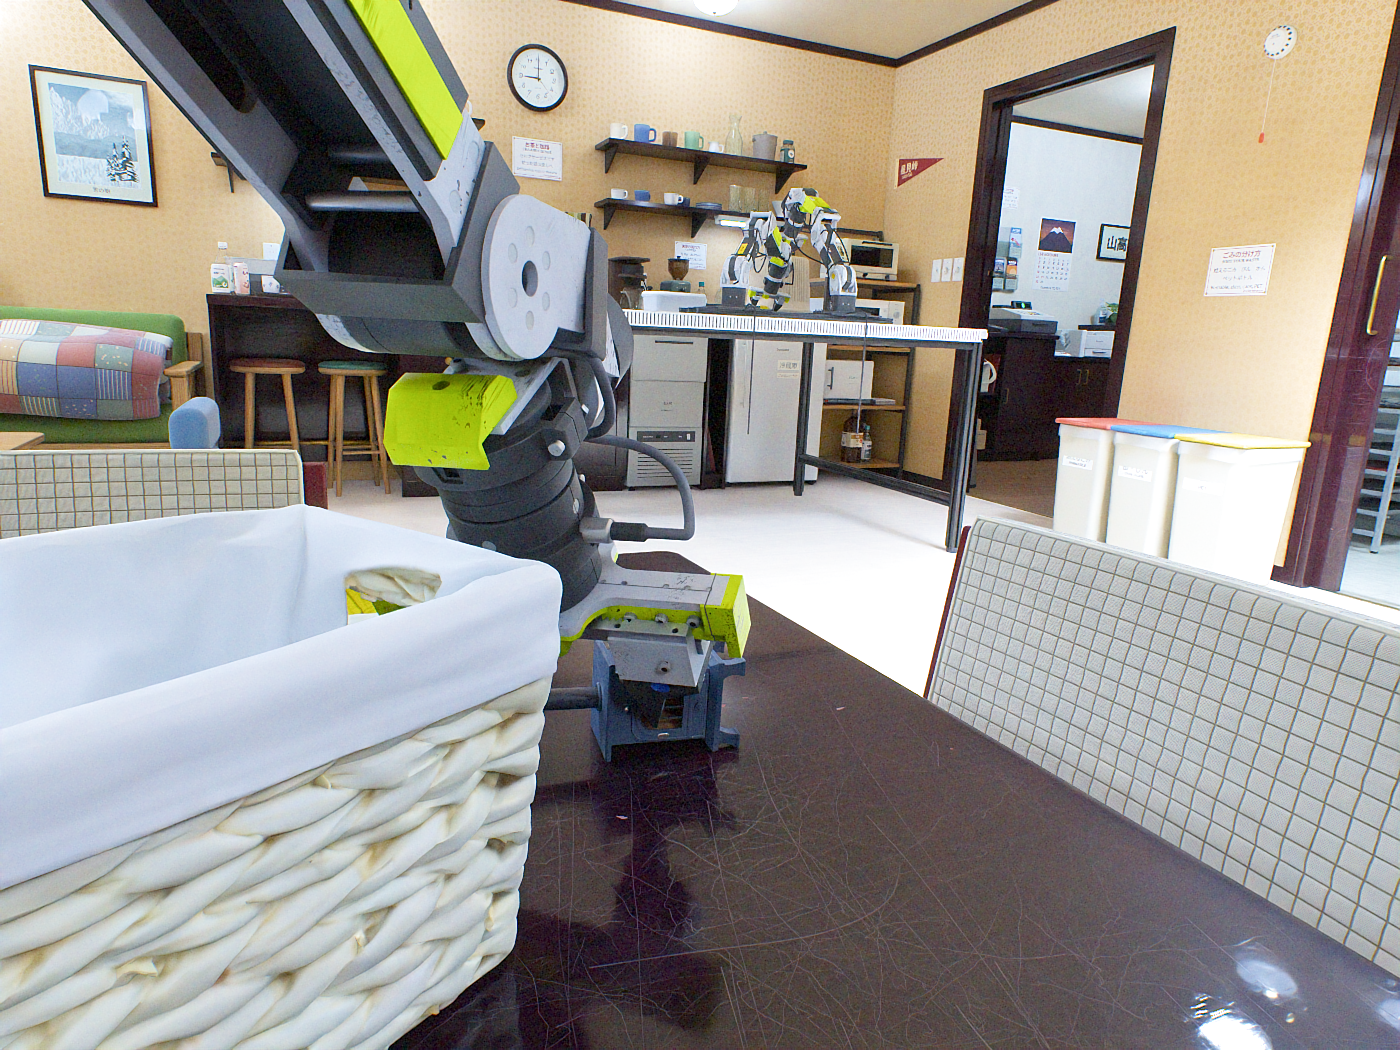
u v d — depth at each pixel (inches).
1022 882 14.71
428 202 10.12
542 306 12.39
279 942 8.81
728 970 12.35
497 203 11.18
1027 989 12.28
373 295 10.96
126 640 11.99
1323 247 121.35
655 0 173.49
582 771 17.66
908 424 205.31
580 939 12.83
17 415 126.33
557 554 14.33
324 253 11.50
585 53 175.28
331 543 13.28
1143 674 24.22
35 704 11.05
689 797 16.87
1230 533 120.39
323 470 38.26
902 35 186.71
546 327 12.54
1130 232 148.42
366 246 11.36
